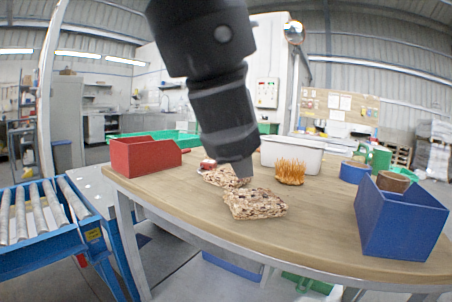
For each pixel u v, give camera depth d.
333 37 5.325
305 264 0.191
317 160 0.487
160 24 0.109
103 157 3.308
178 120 4.120
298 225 0.256
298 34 2.661
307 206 0.318
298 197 0.357
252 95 3.455
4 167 1.751
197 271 0.799
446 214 0.110
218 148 0.158
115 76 4.800
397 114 4.669
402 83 4.333
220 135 0.161
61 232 0.363
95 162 2.927
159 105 4.754
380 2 3.470
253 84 3.408
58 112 1.838
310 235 0.229
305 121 6.065
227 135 0.158
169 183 0.385
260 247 0.220
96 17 3.599
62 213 0.444
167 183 0.383
